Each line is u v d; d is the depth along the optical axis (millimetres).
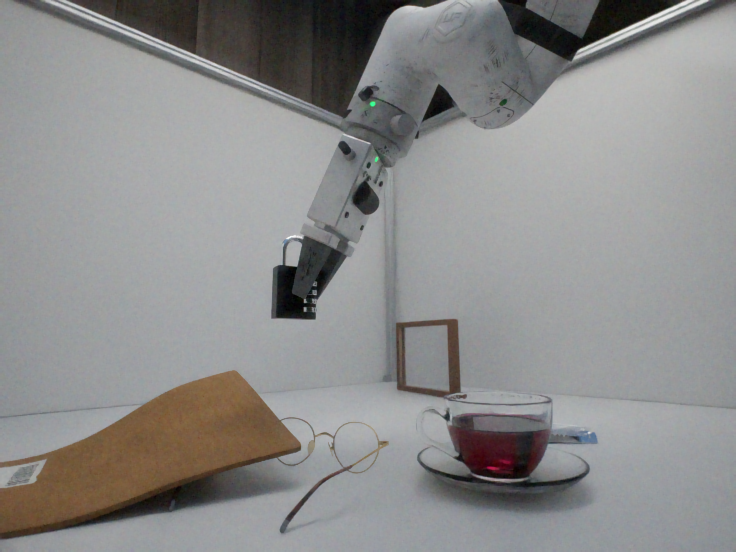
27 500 335
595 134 996
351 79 1512
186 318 968
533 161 1097
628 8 2621
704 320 823
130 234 911
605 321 944
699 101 861
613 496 349
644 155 921
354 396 988
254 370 1062
